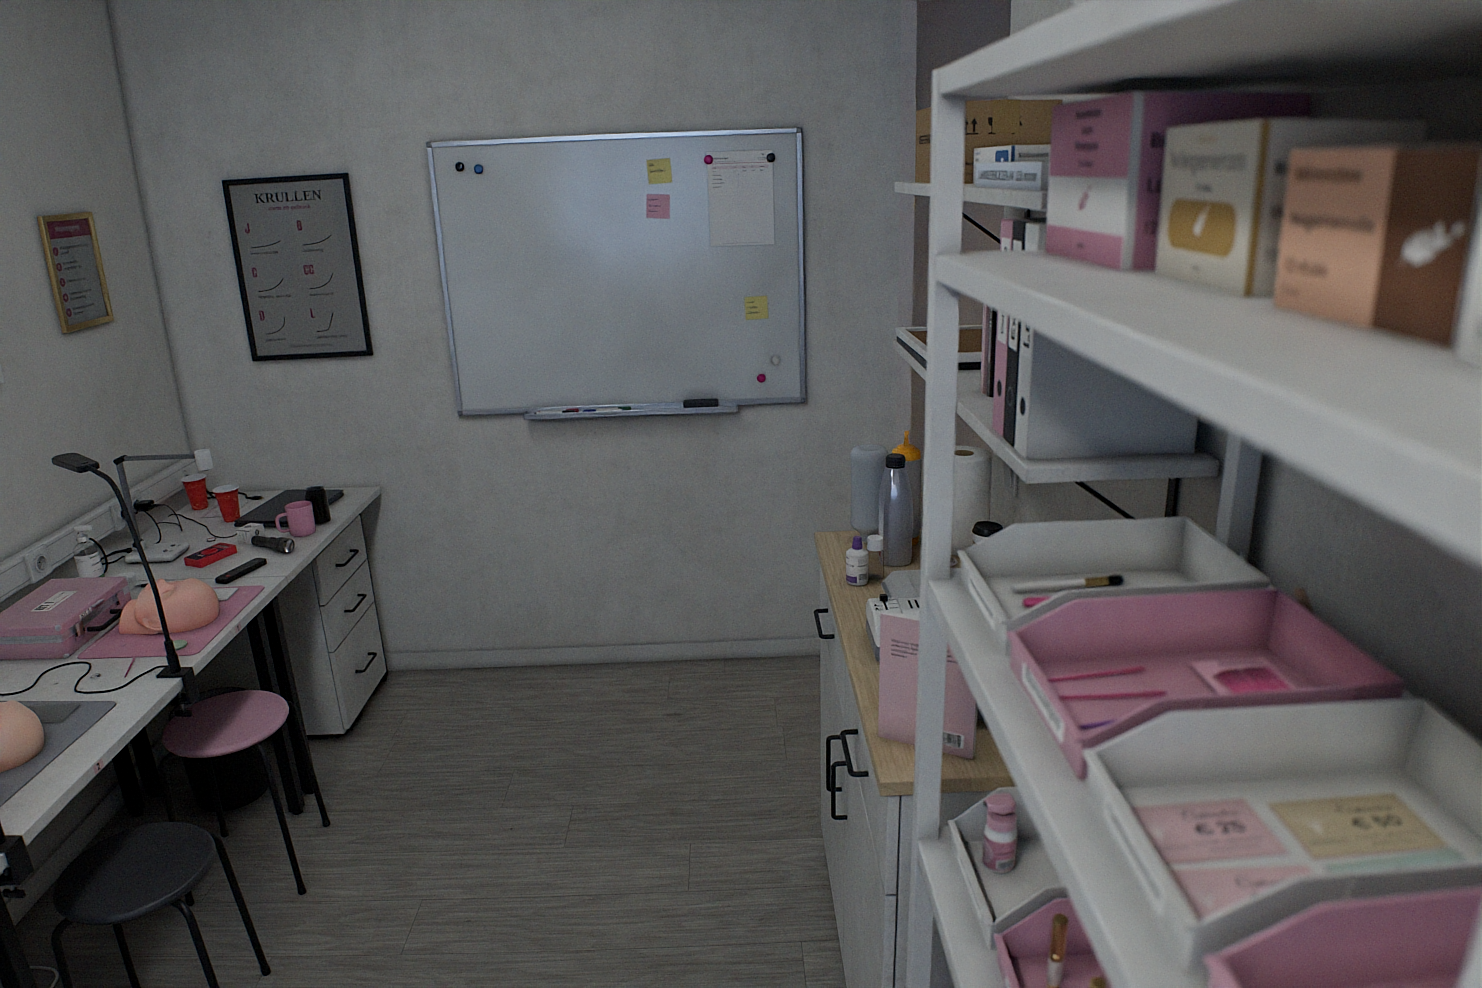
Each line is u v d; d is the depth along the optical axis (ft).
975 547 3.731
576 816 9.129
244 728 7.926
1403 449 1.059
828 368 10.955
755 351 10.819
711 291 10.597
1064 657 3.110
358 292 10.489
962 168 3.328
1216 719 2.410
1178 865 2.183
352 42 9.734
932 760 4.079
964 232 14.668
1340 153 1.788
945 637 3.524
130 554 9.038
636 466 11.257
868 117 10.116
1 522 7.947
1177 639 3.109
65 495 8.802
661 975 7.244
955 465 6.892
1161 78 2.667
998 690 2.987
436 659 11.932
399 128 10.017
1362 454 1.133
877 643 5.539
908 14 9.803
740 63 9.915
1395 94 2.865
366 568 11.133
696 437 11.167
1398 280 1.662
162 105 9.857
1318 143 2.091
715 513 11.466
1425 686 2.856
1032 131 5.492
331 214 10.250
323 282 10.474
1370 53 2.014
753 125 10.113
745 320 10.707
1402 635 2.959
